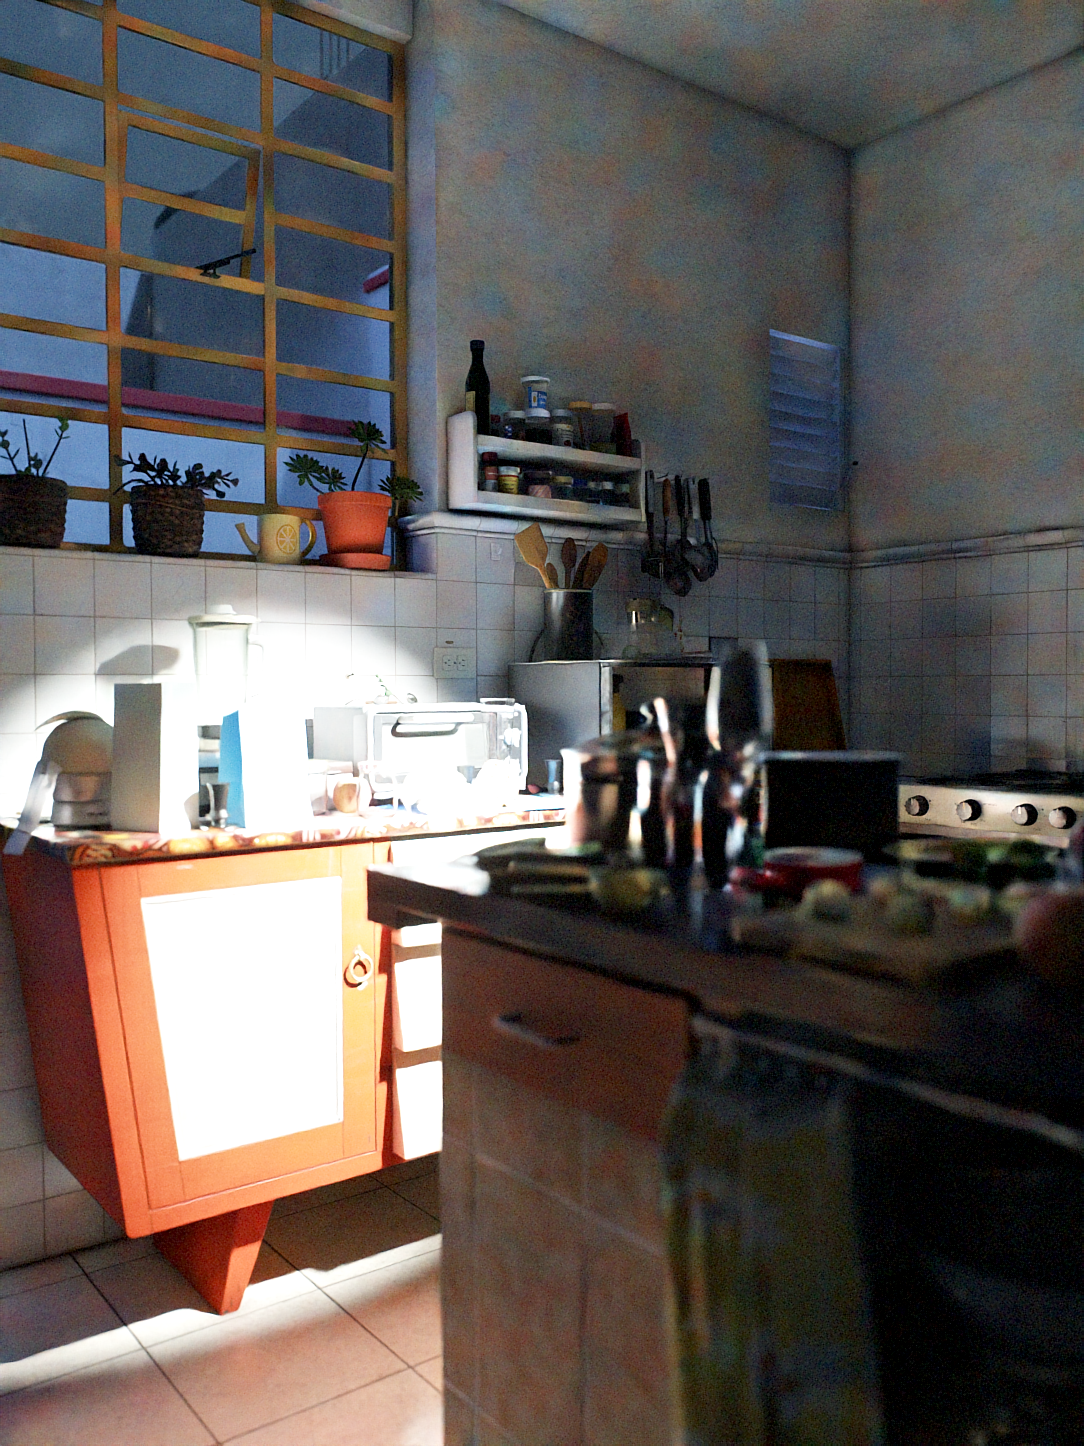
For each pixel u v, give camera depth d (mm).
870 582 3606
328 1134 2098
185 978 1941
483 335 2841
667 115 3183
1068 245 3099
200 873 1948
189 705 2013
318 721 2509
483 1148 1369
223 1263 2077
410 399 2857
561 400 2986
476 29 2811
